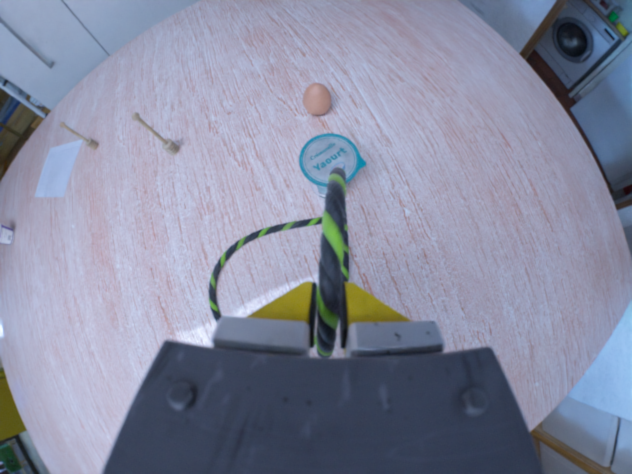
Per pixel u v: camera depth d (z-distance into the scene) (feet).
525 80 1.168
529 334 0.884
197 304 0.983
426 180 1.044
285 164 1.083
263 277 0.995
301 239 1.018
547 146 1.063
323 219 0.327
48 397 0.866
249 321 0.226
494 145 1.069
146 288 1.004
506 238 0.978
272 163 1.087
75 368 0.923
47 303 1.007
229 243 1.027
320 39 1.246
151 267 1.022
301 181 1.065
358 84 1.159
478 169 1.046
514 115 1.106
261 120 1.136
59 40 1.138
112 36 1.638
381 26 1.265
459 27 1.273
